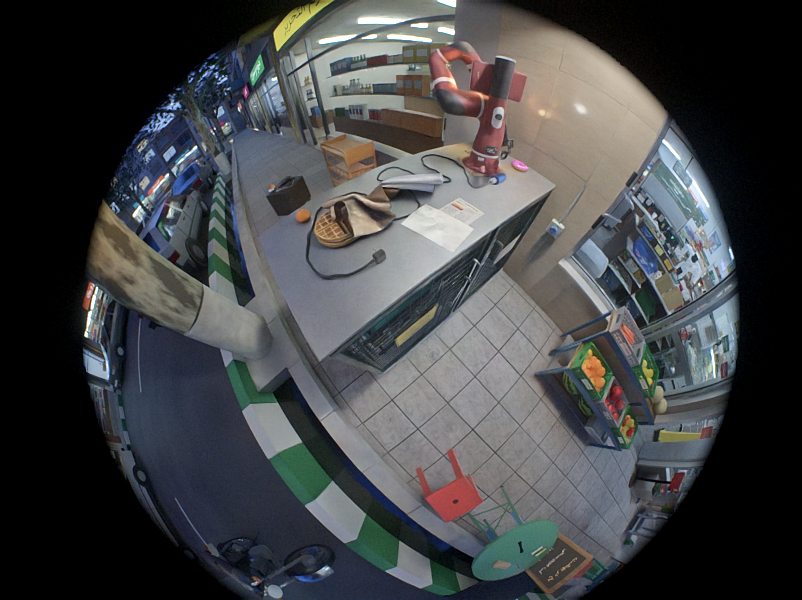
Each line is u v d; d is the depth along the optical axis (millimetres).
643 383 653
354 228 532
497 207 664
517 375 1457
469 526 972
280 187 1801
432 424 1338
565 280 1241
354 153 1514
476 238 597
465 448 1262
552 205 955
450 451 1224
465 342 1563
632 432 682
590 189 653
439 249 577
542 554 341
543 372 1322
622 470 897
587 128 388
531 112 563
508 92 358
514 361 1499
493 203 672
